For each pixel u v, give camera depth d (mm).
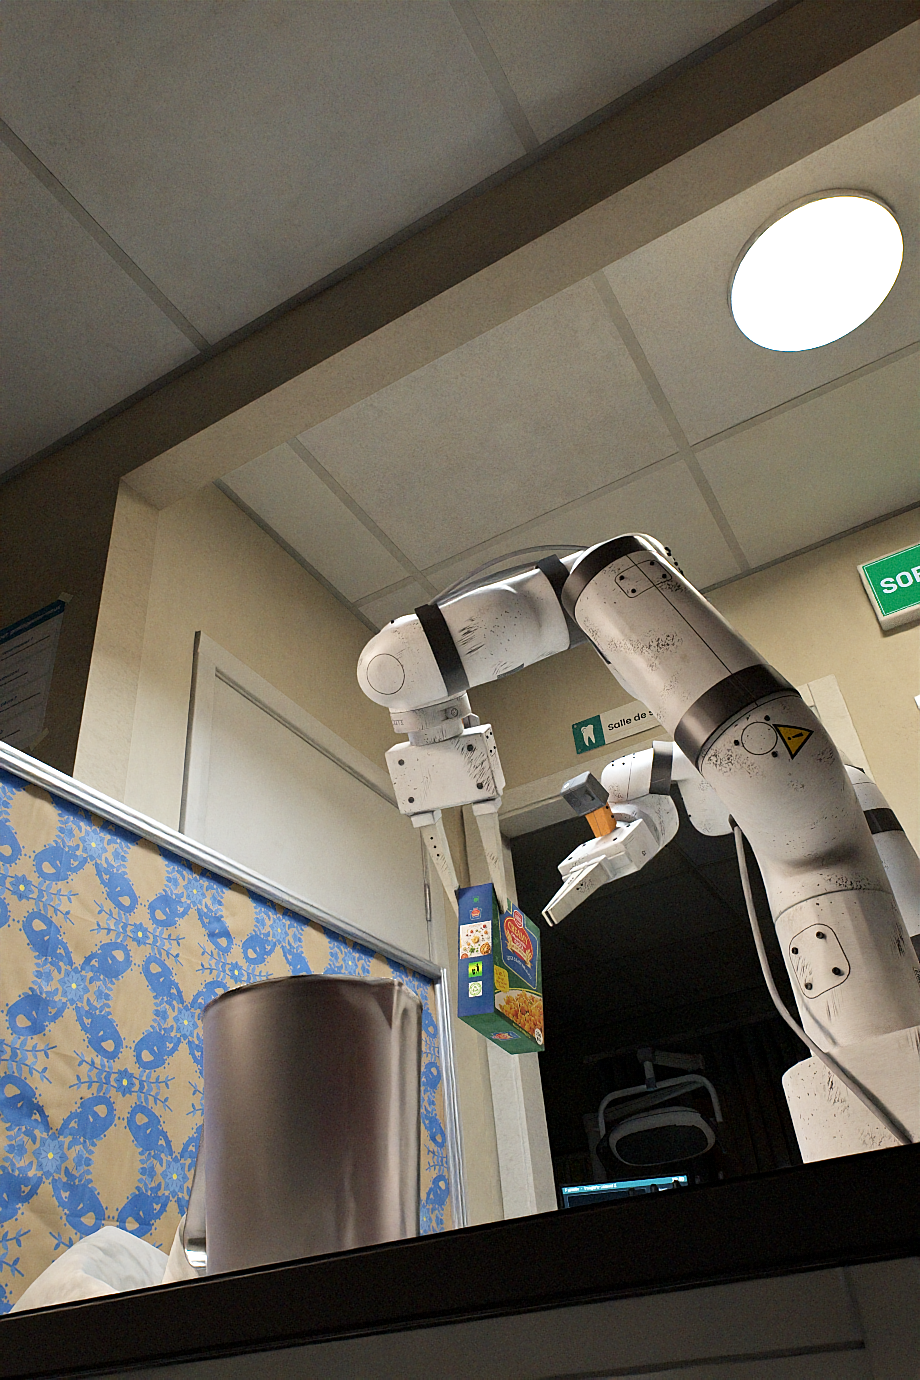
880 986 610
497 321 1634
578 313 1866
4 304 1756
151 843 1353
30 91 1488
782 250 1756
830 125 1424
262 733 1949
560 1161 5133
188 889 1382
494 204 1633
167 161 1585
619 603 723
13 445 2000
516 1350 279
